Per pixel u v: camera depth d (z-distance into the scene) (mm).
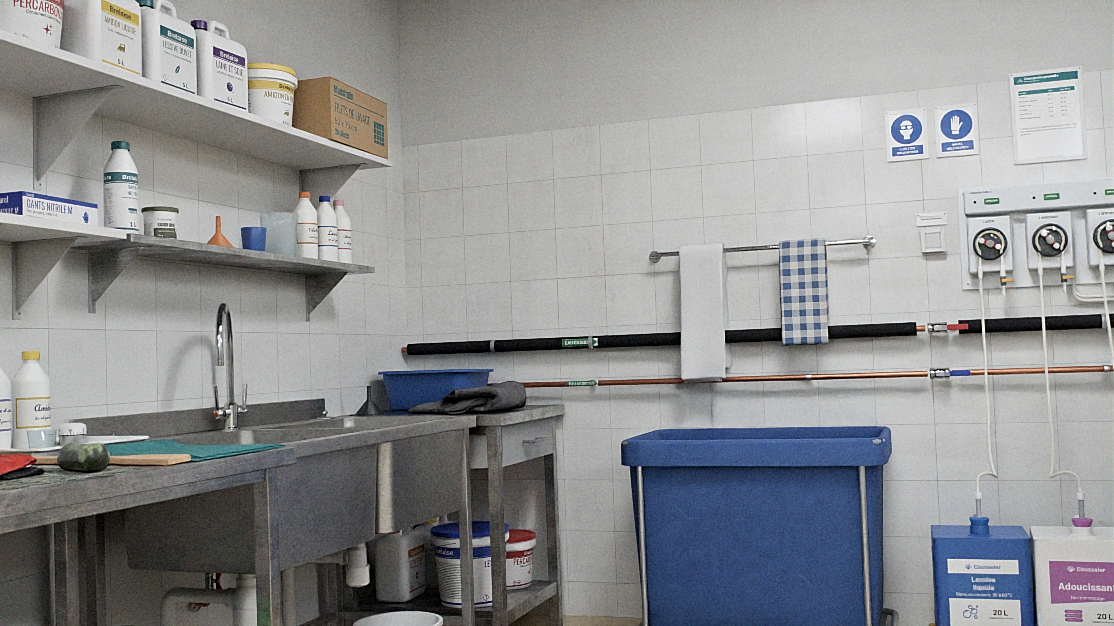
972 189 3793
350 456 2910
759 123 4063
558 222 4319
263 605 2410
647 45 4219
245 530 2573
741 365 4058
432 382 4089
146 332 3030
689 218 4142
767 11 4066
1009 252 3679
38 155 2679
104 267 2823
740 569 3483
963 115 3817
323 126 3418
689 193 4145
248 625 2852
